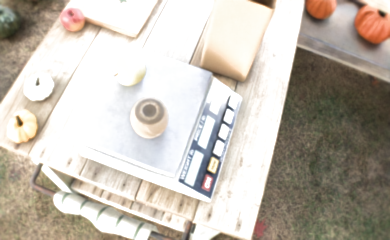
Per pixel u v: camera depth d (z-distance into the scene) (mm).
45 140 835
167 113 725
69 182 1331
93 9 1015
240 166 859
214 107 851
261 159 873
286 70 1009
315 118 1825
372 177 1700
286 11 1122
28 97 883
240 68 920
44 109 872
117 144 742
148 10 1034
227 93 888
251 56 860
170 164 734
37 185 872
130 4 1038
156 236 850
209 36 848
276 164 1682
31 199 1469
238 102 904
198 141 800
